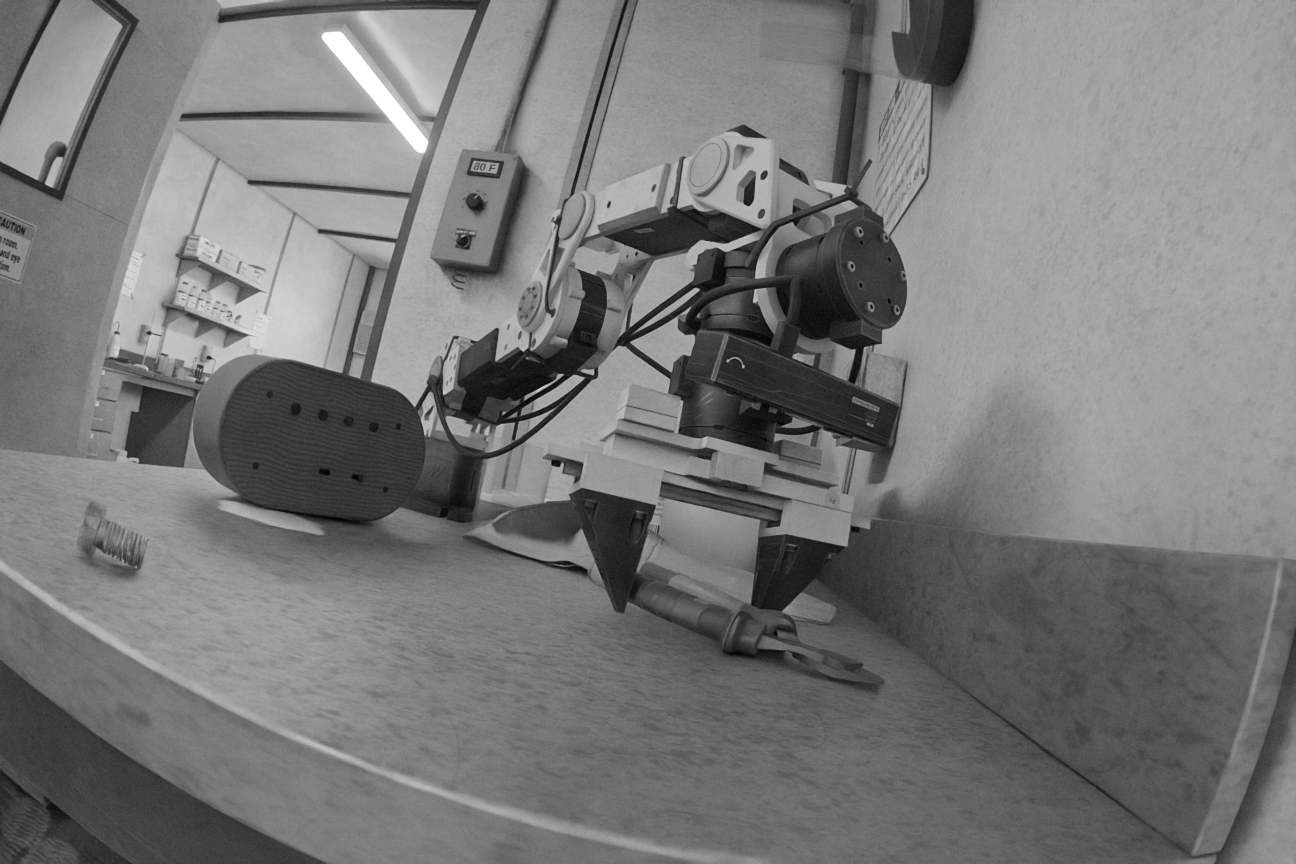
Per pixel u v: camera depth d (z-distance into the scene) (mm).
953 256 684
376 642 259
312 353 6477
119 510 323
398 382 1595
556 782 175
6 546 191
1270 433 184
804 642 465
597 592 511
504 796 159
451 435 753
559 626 372
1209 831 133
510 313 1588
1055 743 248
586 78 1634
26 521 231
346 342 7097
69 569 203
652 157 1598
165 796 175
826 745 247
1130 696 205
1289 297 176
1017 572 342
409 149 3933
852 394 400
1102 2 338
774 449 477
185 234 4312
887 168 1146
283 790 157
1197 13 226
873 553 683
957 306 647
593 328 645
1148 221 295
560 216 638
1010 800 197
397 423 575
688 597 412
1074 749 231
